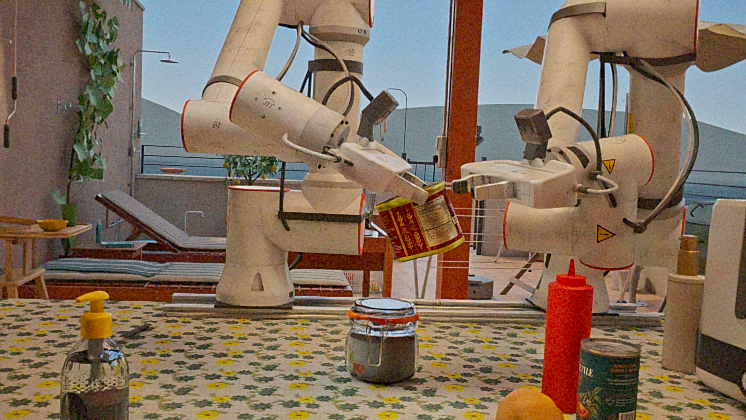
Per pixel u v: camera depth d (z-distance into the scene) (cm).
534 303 145.5
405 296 585.5
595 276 140.6
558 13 122.1
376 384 98.0
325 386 96.2
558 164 93.7
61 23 513.2
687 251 110.7
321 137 92.2
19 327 119.3
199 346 112.8
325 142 92.2
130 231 782.7
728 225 98.5
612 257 103.9
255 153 106.2
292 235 132.0
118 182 715.2
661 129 124.1
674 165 128.0
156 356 106.4
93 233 624.3
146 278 415.7
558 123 113.4
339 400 91.0
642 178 102.1
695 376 108.8
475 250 907.1
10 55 419.1
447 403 91.7
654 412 91.9
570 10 120.2
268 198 132.2
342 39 130.0
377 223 781.4
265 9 125.0
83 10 568.4
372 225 336.6
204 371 100.3
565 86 115.9
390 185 89.0
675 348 111.0
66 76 529.7
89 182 605.0
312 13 131.1
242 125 95.8
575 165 97.3
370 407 89.0
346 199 131.6
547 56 120.3
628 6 116.1
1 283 290.2
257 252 132.4
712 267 101.1
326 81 131.1
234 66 112.2
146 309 136.6
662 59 117.1
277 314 133.6
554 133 112.8
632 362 81.2
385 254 288.1
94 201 623.8
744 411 93.8
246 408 86.7
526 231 108.0
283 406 87.9
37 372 96.5
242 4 125.9
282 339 119.3
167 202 805.3
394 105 93.3
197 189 808.5
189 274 425.0
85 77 581.1
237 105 93.9
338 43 130.4
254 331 123.7
